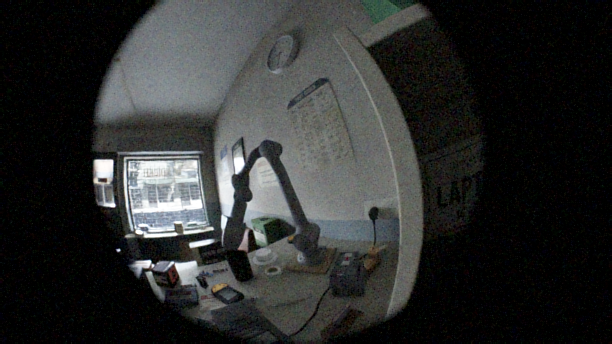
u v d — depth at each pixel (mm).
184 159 2283
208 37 873
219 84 1590
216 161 2276
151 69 846
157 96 1271
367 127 448
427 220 204
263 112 990
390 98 69
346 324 81
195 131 2469
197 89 1522
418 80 113
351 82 483
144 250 934
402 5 74
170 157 2030
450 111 194
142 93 1055
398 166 67
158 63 839
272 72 911
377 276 204
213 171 2523
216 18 710
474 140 109
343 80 510
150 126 1790
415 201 56
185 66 1083
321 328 96
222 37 936
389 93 69
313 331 91
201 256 442
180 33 681
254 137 1094
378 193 410
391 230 349
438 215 180
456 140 185
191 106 1820
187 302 127
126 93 816
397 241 314
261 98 1018
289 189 455
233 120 1518
